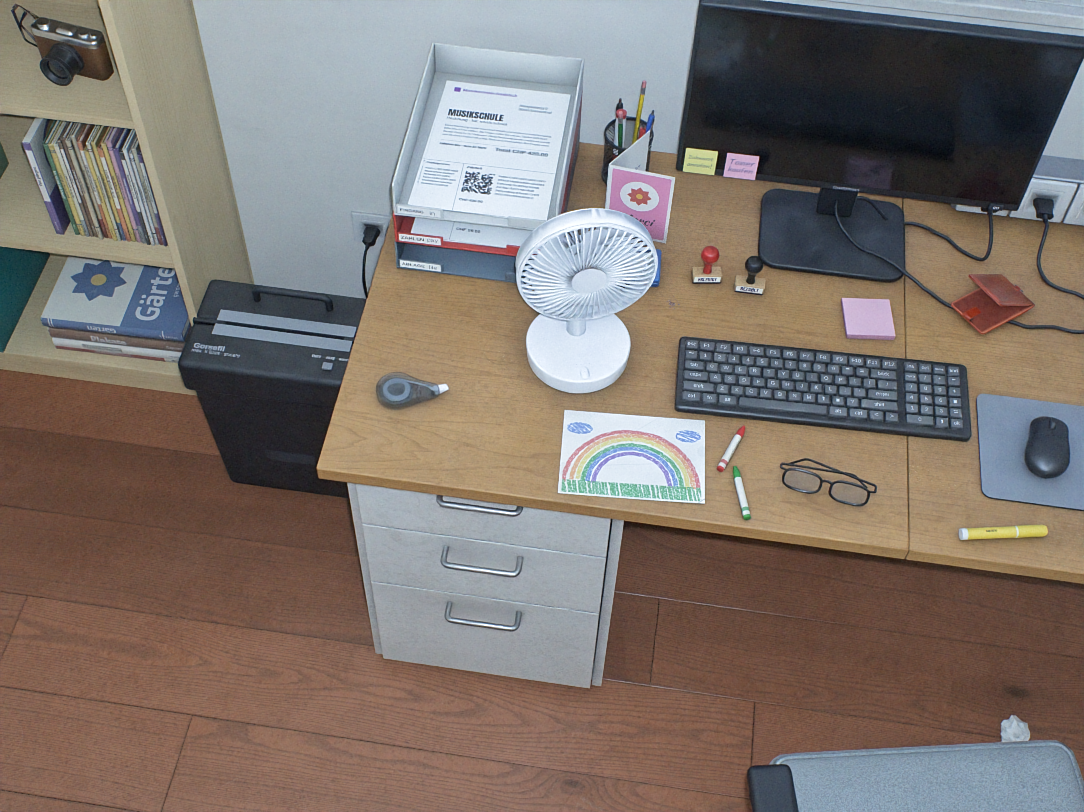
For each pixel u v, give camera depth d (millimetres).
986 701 2552
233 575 2669
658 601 2661
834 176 2120
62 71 2291
